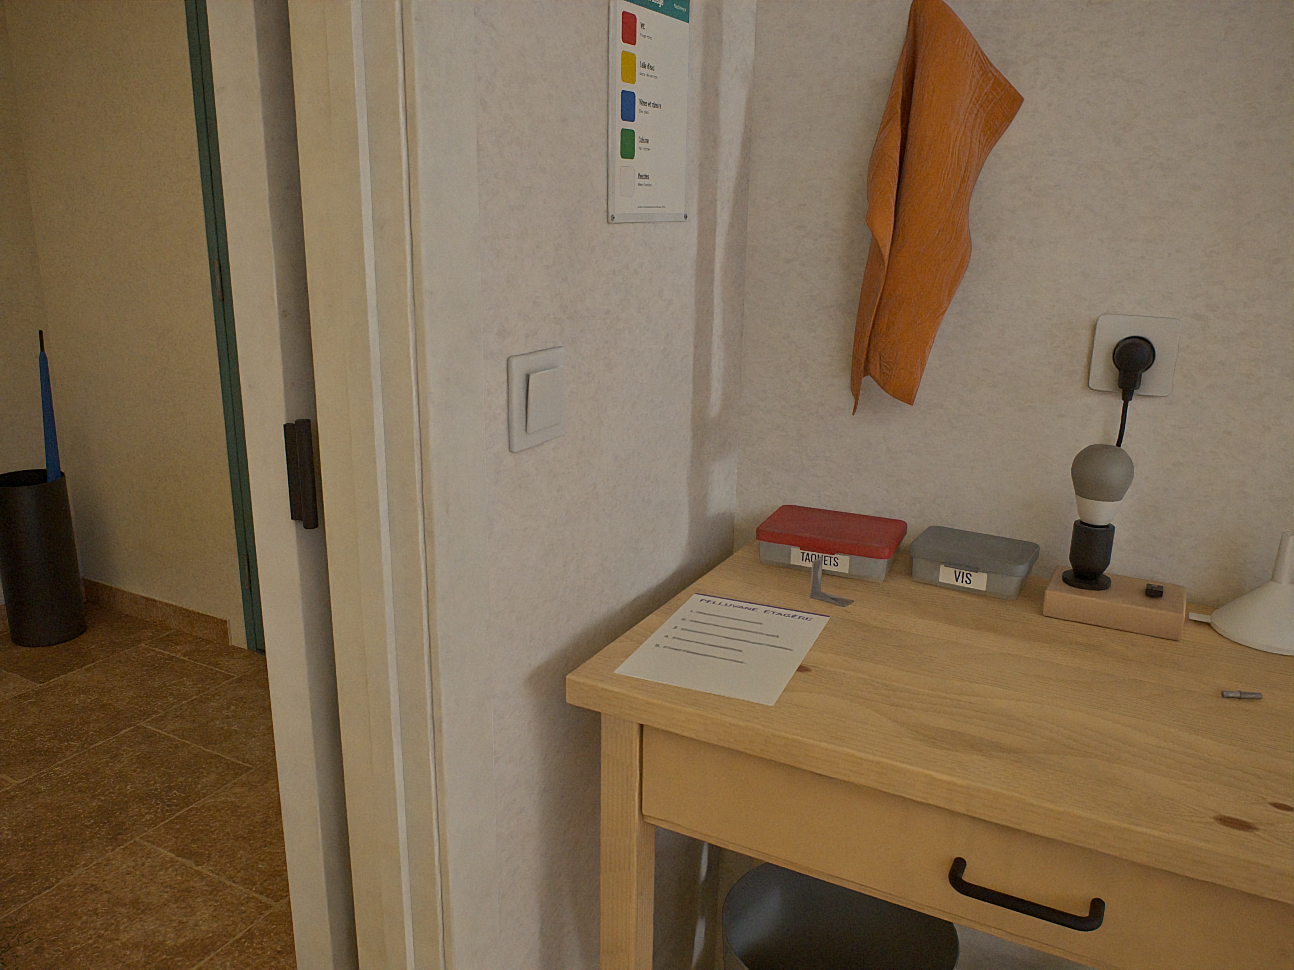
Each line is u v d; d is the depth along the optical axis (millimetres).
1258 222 993
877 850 819
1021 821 733
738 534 1350
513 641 913
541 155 843
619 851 948
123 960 1727
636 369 1044
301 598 860
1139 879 723
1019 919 774
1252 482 1049
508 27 779
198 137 2530
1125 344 1048
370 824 884
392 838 860
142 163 2649
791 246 1222
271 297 789
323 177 736
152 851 2016
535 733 971
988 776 754
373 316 739
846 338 1217
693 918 1432
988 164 1097
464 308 764
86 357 2955
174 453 2867
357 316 739
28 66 2774
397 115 692
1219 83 981
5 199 2845
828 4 1136
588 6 871
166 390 2818
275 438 822
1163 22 991
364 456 769
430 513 770
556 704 999
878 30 1117
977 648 972
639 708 872
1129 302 1064
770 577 1146
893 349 1095
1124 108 1024
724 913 1139
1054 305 1100
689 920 1419
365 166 710
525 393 859
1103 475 1004
